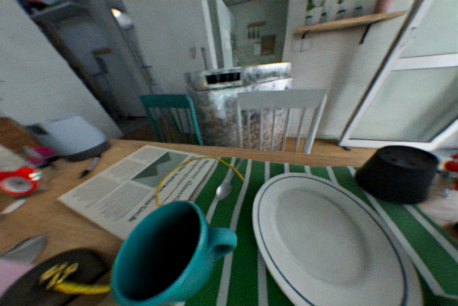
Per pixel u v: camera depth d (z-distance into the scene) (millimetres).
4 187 267
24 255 181
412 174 168
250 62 4003
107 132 2031
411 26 822
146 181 289
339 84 1253
